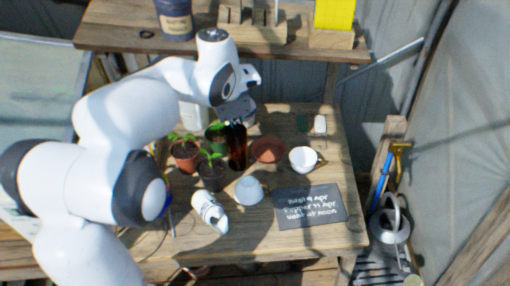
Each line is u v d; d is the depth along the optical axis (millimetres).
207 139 1186
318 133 1432
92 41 826
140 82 579
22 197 491
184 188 1148
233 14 938
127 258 596
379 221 1806
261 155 1300
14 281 1285
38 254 489
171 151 1123
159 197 547
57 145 505
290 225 1168
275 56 975
